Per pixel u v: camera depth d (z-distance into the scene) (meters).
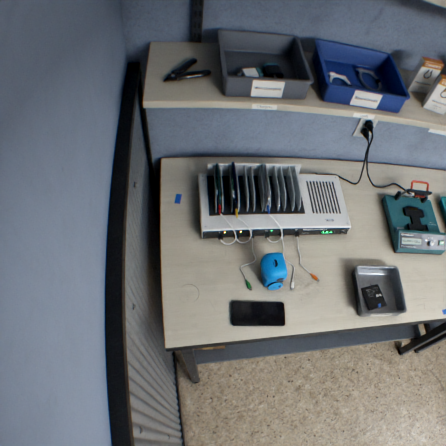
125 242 0.693
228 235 1.139
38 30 0.289
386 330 1.991
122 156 0.725
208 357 1.669
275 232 1.183
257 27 0.823
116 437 0.558
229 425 1.813
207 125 1.118
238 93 0.760
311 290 1.181
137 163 0.960
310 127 1.230
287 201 1.202
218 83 0.770
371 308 1.214
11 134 0.266
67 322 0.422
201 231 1.088
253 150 1.284
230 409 1.841
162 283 1.045
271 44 0.830
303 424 1.926
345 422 1.996
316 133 1.265
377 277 1.268
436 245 1.346
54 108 0.366
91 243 0.553
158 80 0.725
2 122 0.247
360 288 1.179
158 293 1.391
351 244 1.286
